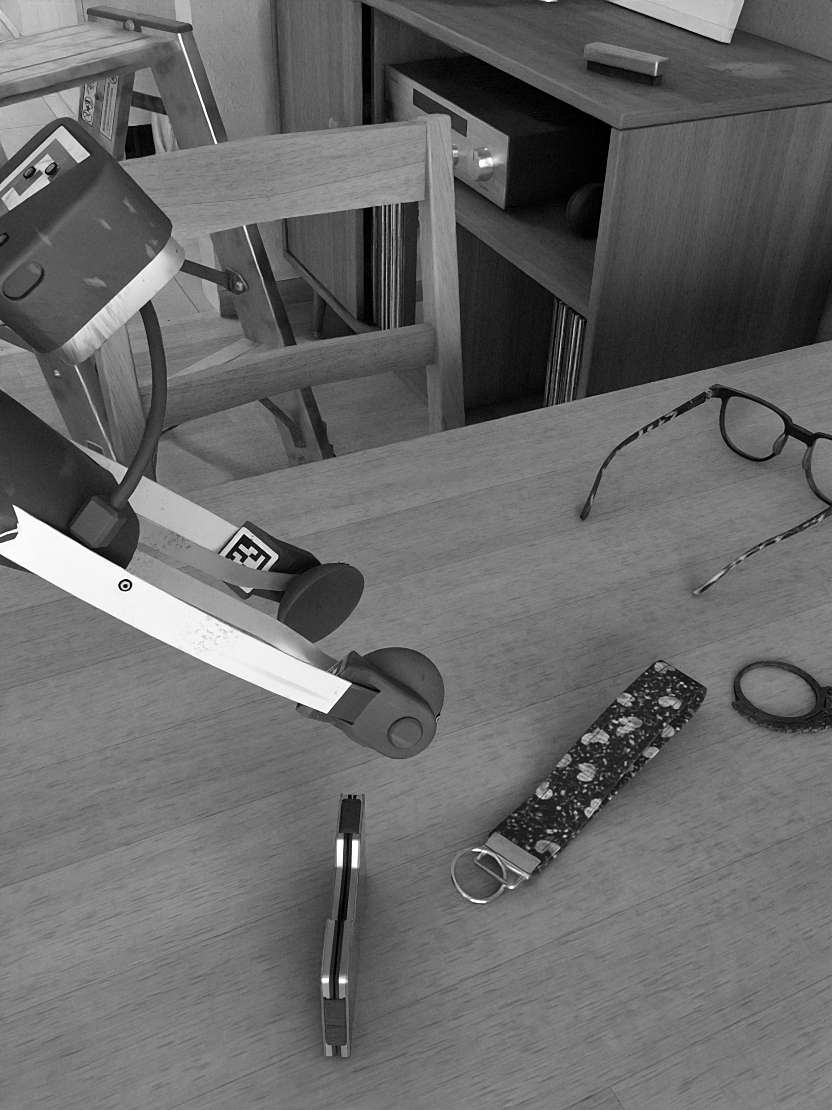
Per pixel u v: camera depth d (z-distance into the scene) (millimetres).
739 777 538
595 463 760
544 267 1514
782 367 877
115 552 306
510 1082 417
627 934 468
